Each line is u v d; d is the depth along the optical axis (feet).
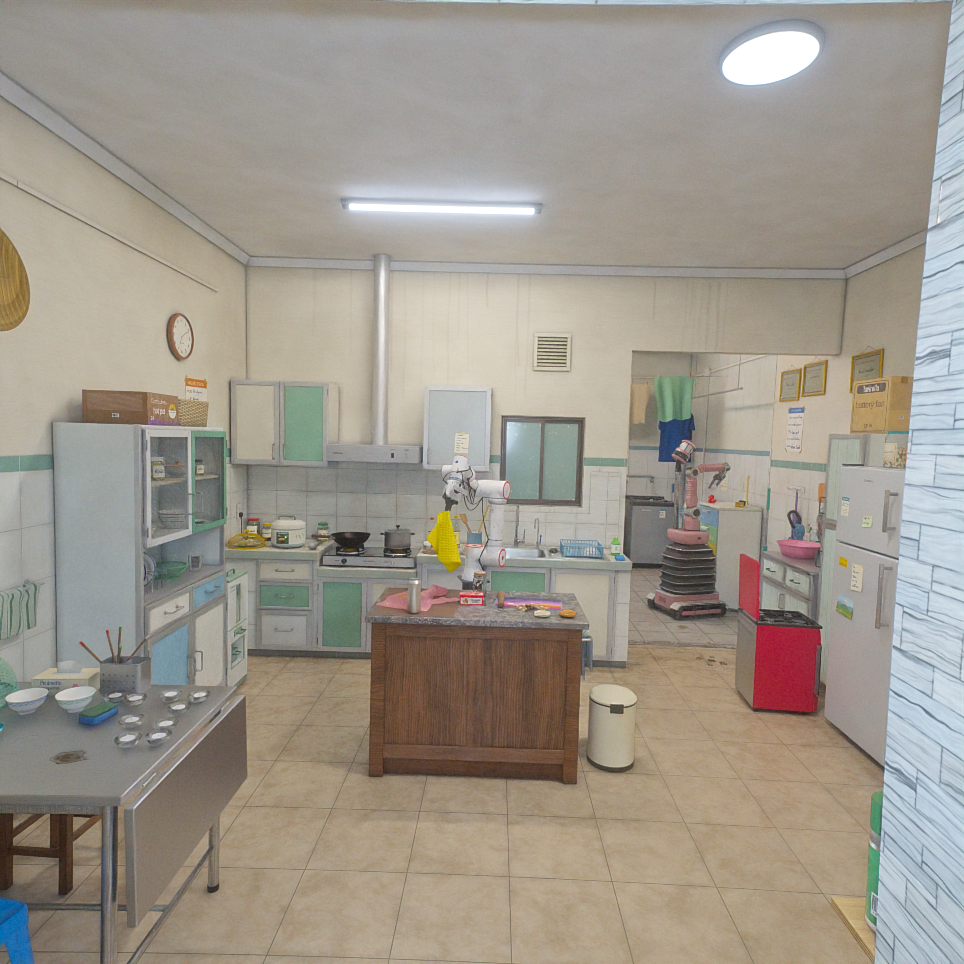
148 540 9.970
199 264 14.312
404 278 16.804
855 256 15.341
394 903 7.661
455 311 16.843
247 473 17.218
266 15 7.113
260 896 7.736
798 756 11.560
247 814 9.339
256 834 8.889
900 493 10.734
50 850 7.758
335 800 9.724
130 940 7.083
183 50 7.826
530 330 16.843
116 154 10.837
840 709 12.375
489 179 11.255
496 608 10.794
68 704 6.932
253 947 6.998
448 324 16.872
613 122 9.171
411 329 16.901
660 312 16.745
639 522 27.833
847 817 9.752
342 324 16.926
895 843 2.521
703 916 7.624
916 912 2.402
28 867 8.214
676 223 13.258
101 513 9.845
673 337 16.788
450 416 15.942
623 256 15.671
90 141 10.285
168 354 13.072
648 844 8.901
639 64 7.785
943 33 7.194
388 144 10.044
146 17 7.253
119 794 5.499
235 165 11.053
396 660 10.273
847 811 9.910
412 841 8.803
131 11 7.167
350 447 15.648
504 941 7.146
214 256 15.040
